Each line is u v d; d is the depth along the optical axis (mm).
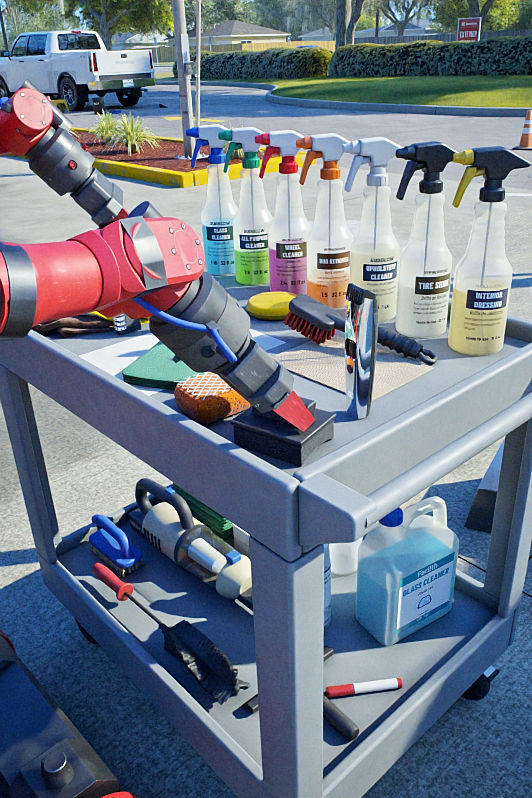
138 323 1222
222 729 1119
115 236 596
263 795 1037
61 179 1128
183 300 688
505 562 1314
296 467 808
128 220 607
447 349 1104
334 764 1089
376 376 1016
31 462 1383
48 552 1483
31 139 1087
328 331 1142
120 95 18893
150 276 608
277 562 784
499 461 2012
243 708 1188
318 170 7838
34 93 1064
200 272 670
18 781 1111
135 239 600
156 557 1552
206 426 903
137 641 1331
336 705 1187
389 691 1209
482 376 943
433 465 758
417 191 6521
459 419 925
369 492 829
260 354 743
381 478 838
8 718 1232
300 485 726
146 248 605
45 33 17848
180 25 7743
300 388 995
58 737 1194
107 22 37366
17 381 1306
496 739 1375
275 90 19889
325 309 1128
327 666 1262
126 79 17283
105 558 1537
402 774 1316
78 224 5733
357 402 890
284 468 807
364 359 861
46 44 17760
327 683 1228
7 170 8665
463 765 1328
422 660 1267
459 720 1416
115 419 986
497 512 1288
